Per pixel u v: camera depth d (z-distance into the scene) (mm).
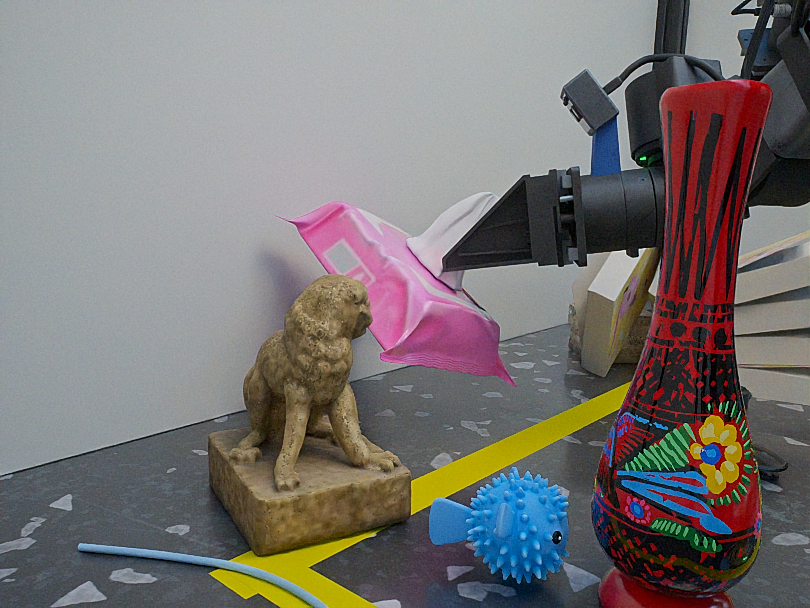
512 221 529
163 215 541
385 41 699
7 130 451
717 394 299
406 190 753
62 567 368
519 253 538
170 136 537
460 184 824
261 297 624
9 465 479
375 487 408
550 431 596
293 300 653
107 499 447
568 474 507
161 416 563
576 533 421
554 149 979
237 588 353
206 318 583
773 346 703
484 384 732
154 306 546
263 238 617
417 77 742
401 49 718
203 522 421
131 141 514
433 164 782
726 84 278
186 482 475
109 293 517
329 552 390
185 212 555
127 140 512
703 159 288
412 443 559
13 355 472
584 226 521
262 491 387
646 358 316
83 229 496
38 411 489
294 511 384
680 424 299
